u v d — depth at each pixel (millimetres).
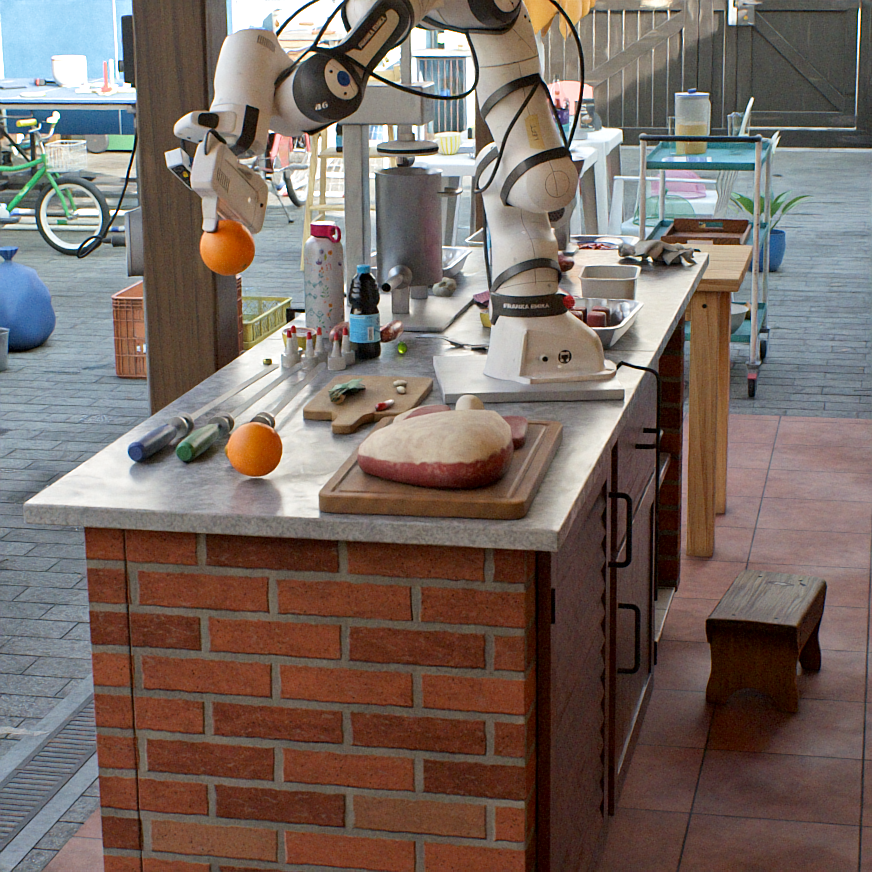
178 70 3725
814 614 4536
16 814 3966
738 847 3794
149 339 3865
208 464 3000
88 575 2861
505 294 3421
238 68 2945
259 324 8322
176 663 2866
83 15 12378
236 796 2897
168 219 3799
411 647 2785
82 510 2795
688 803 3985
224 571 2816
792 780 4084
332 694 2827
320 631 2808
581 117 9365
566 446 3076
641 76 14846
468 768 2811
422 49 14880
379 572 2768
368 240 4139
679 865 3726
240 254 2897
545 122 3338
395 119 4004
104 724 2914
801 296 9221
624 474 3594
